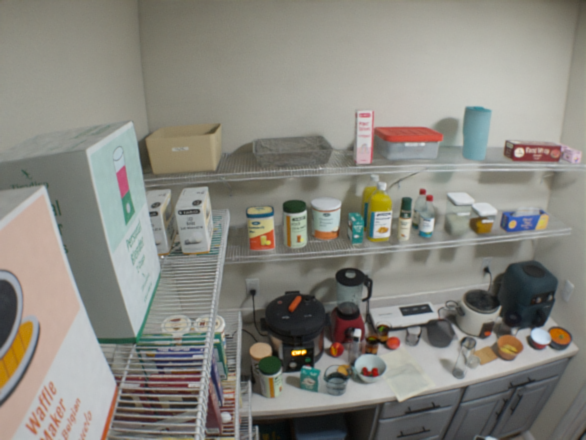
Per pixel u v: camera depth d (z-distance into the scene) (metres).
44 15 0.671
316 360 1.753
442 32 1.503
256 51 1.491
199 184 1.722
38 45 0.664
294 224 1.553
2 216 0.266
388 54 1.537
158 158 1.380
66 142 0.486
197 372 0.806
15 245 0.278
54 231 0.354
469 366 1.660
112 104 1.155
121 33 1.190
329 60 1.533
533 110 1.691
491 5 1.447
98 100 1.036
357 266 1.996
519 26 1.494
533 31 1.506
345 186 1.792
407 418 1.669
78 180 0.441
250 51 1.489
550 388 1.775
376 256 1.980
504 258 2.084
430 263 2.036
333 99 1.609
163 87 1.515
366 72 1.567
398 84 1.599
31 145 0.503
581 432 1.708
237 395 0.912
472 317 1.823
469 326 1.851
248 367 1.765
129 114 1.331
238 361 1.028
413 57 1.549
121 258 0.531
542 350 1.689
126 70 1.276
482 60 1.567
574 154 1.512
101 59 1.035
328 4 1.425
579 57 1.516
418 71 1.578
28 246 0.300
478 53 1.551
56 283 0.348
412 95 1.626
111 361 1.017
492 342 1.807
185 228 0.803
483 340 1.830
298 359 1.670
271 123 1.632
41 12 0.657
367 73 1.569
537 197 1.922
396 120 1.672
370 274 2.020
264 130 1.643
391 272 2.035
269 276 1.972
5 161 0.421
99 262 0.494
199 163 1.403
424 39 1.514
